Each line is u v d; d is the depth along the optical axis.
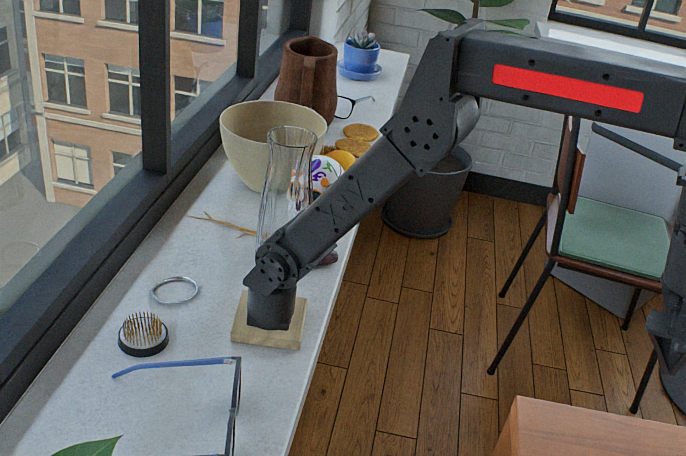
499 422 1.803
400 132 0.583
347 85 1.612
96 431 0.664
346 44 1.628
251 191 1.121
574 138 1.554
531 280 2.413
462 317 2.179
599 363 2.065
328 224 0.691
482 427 1.780
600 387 1.970
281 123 1.179
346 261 1.017
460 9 2.534
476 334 2.114
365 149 1.294
